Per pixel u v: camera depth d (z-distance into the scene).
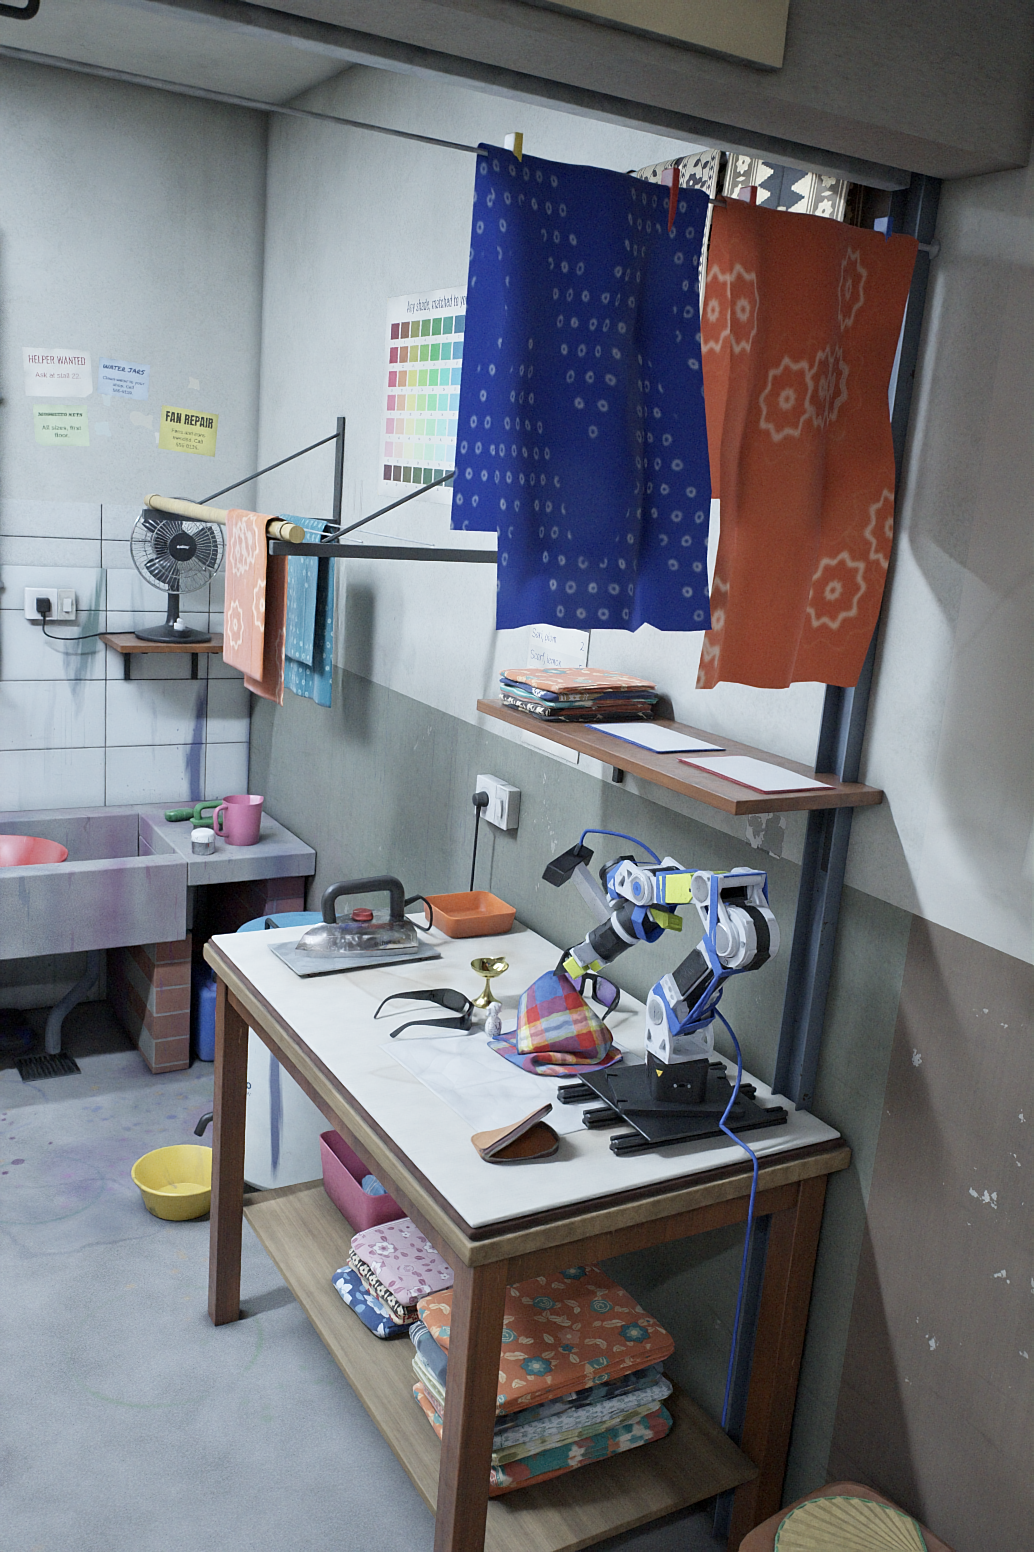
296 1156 2.954
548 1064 2.017
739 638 1.636
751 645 1.634
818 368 1.586
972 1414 1.725
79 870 3.330
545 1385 1.881
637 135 2.217
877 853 1.822
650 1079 1.881
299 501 3.633
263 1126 2.950
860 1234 1.888
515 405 1.407
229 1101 2.499
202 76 3.386
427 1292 2.195
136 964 3.716
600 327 1.433
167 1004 3.586
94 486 3.699
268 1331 2.601
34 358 3.544
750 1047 2.079
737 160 1.901
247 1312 2.654
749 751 1.995
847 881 1.875
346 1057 2.004
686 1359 2.268
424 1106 1.871
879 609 1.677
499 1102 1.899
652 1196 1.722
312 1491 2.210
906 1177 1.805
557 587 1.492
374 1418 2.045
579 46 1.252
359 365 3.242
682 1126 1.816
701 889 1.757
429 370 2.916
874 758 1.819
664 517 1.539
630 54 1.272
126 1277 2.733
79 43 3.185
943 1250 1.754
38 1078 3.535
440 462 2.892
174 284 3.677
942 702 1.710
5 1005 3.922
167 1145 3.258
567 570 1.488
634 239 1.440
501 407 1.391
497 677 2.722
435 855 3.012
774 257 1.555
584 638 2.425
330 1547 2.099
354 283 3.244
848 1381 1.924
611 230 1.418
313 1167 2.968
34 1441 2.270
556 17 1.226
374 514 2.488
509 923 2.587
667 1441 2.036
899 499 1.756
